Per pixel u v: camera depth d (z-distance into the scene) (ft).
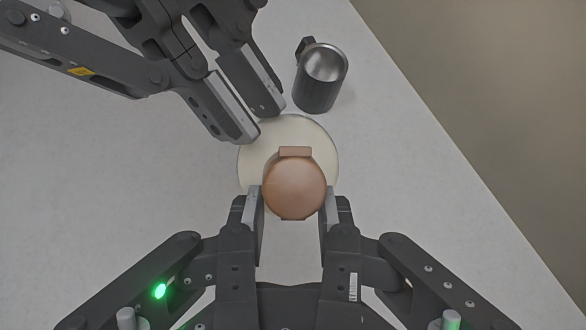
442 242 1.965
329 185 0.670
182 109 2.070
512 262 1.974
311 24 2.457
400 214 1.996
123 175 1.874
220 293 0.415
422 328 0.472
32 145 1.872
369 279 0.537
